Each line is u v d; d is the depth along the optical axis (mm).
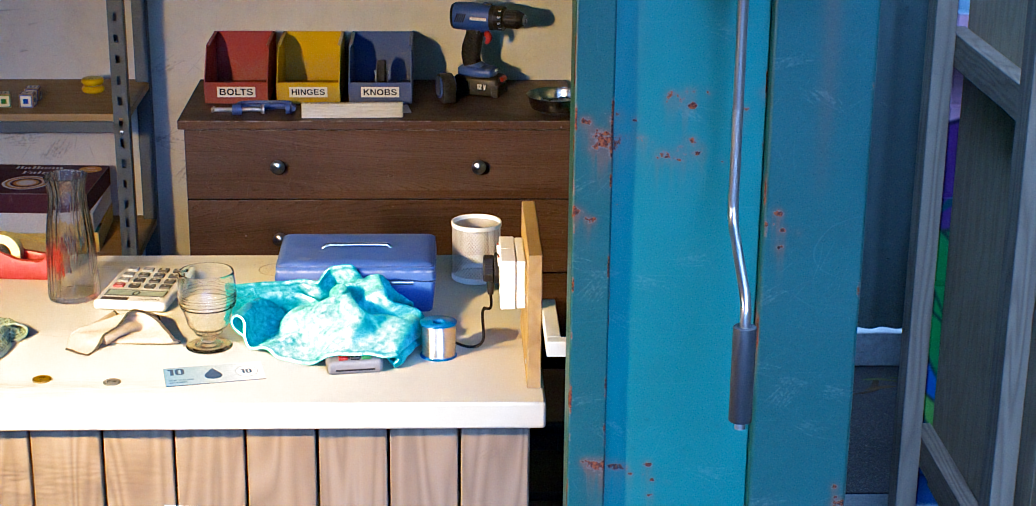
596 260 2349
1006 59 3546
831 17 2253
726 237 2361
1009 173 3552
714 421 2443
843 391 2414
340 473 2634
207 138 4298
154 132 4704
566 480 2454
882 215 5038
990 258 3679
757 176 2336
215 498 2638
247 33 4603
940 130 3830
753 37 2278
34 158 4720
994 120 3650
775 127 2295
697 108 2305
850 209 2334
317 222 4374
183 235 4801
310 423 2575
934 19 3765
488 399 2586
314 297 2871
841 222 2339
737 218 2249
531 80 4688
